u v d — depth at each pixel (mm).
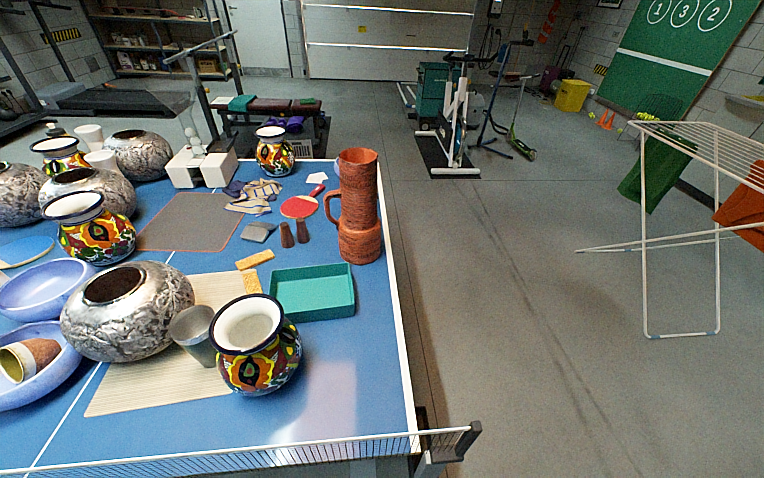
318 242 1107
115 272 764
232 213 1210
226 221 1169
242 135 3613
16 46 3649
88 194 922
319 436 638
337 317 858
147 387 692
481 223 2517
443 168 3098
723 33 3169
